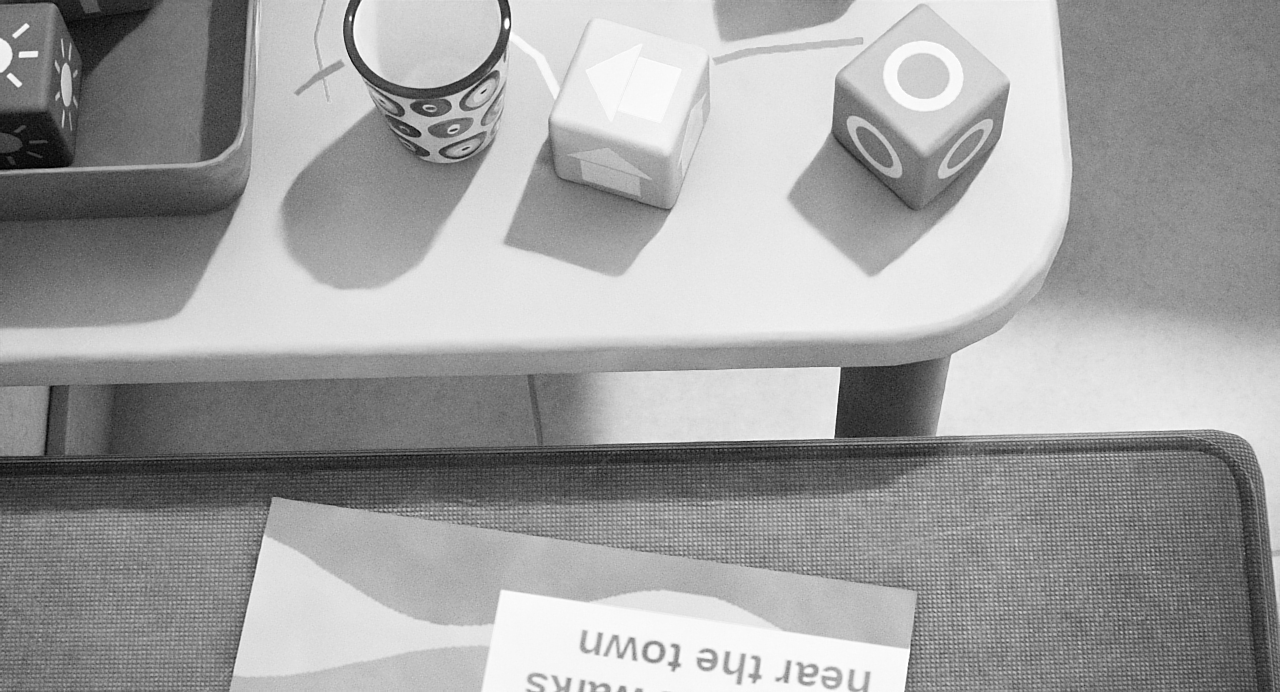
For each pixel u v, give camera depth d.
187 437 1.335
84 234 0.824
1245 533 0.832
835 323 0.804
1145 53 1.403
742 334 0.804
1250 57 1.400
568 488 0.844
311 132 0.835
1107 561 0.829
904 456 0.846
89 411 1.289
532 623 0.822
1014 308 0.819
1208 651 0.816
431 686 0.815
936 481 0.841
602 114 0.789
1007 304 0.808
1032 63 0.836
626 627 0.821
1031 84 0.833
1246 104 1.389
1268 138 1.381
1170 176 1.374
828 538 0.835
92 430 1.294
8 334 0.811
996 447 0.846
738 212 0.819
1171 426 1.320
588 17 0.848
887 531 0.835
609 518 0.840
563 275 0.813
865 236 0.815
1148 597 0.824
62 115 0.812
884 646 0.816
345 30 0.780
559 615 0.823
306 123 0.836
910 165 0.792
